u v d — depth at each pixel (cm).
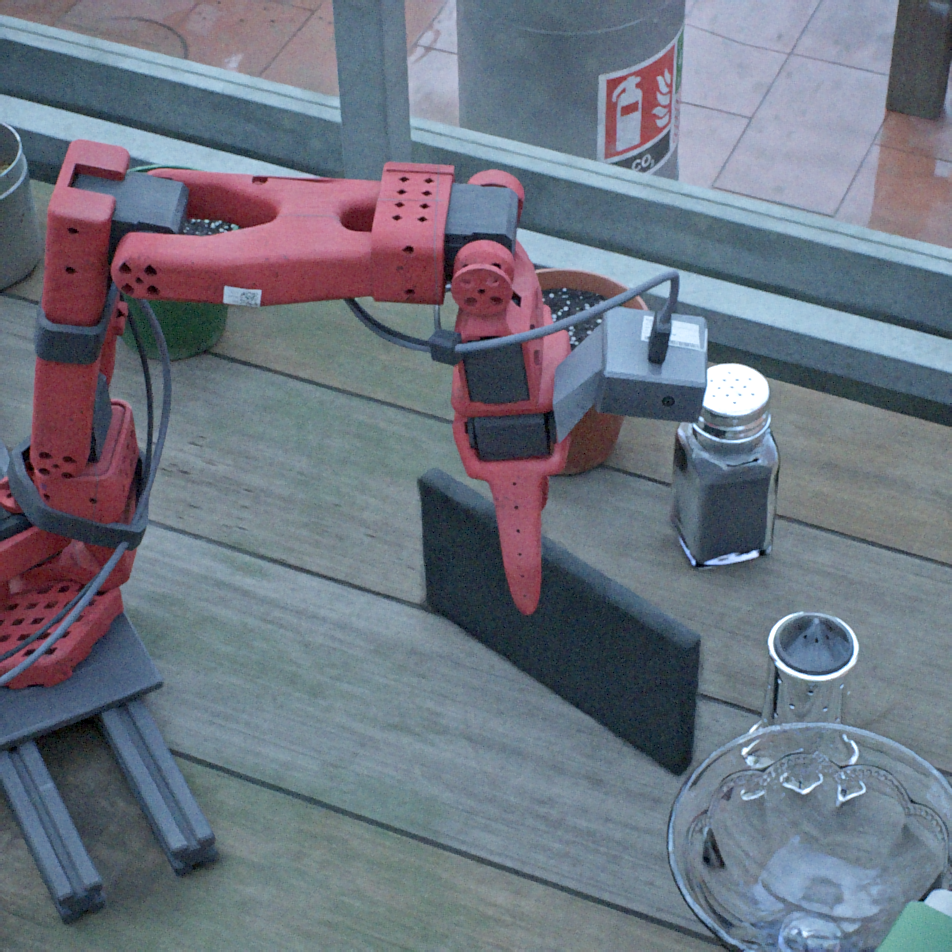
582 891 100.2
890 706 107.2
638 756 105.4
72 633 105.6
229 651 110.4
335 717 107.4
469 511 104.6
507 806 103.6
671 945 98.2
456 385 96.0
